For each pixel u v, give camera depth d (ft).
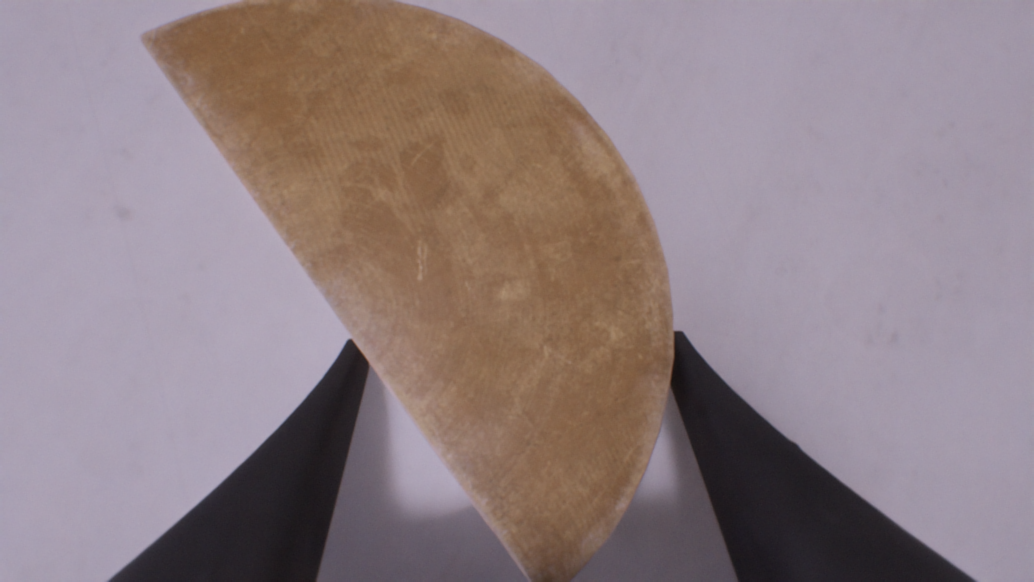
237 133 0.324
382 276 0.321
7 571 0.367
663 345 0.343
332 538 0.389
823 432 0.433
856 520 0.241
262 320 0.405
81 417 0.385
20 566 0.368
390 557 0.391
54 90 0.414
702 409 0.313
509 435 0.319
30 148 0.407
